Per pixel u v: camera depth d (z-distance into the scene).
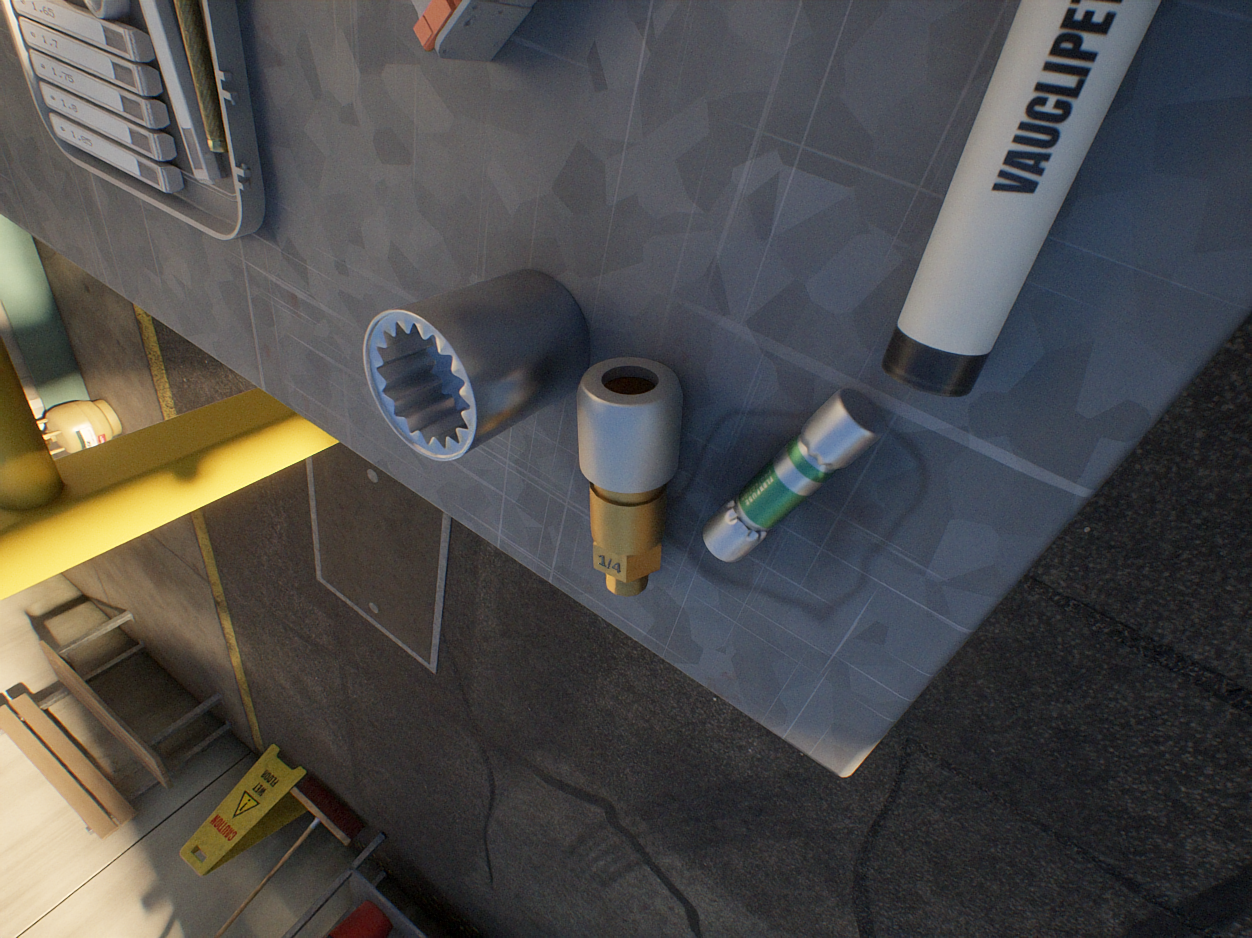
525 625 1.806
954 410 0.131
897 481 0.144
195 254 0.254
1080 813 1.140
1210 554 0.863
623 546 0.170
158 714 4.113
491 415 0.145
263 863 3.632
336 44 0.171
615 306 0.162
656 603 0.203
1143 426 0.115
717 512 0.163
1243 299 0.101
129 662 4.323
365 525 2.021
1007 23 0.101
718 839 1.776
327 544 2.219
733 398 0.156
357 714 2.809
